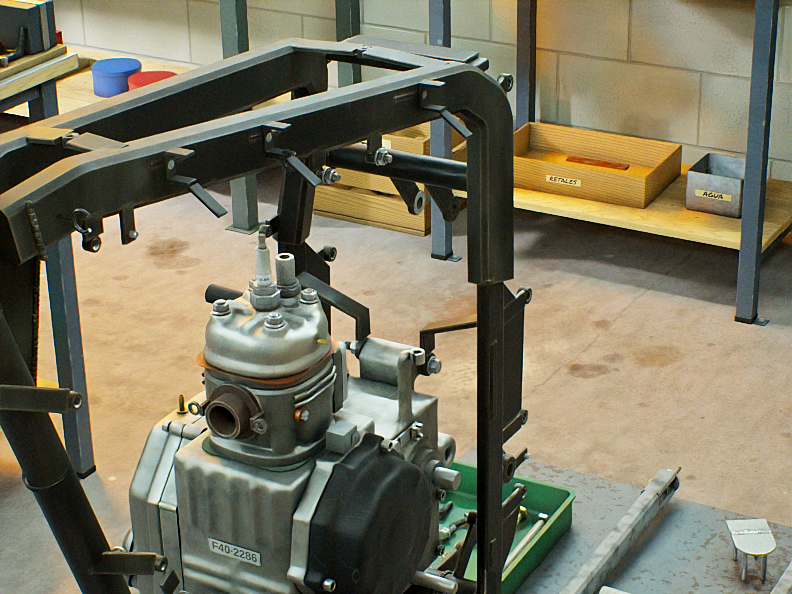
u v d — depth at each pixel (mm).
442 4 4266
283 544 1432
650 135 4730
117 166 1147
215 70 1402
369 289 4391
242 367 1405
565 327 4179
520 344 1621
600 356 4040
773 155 4578
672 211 4334
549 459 3628
